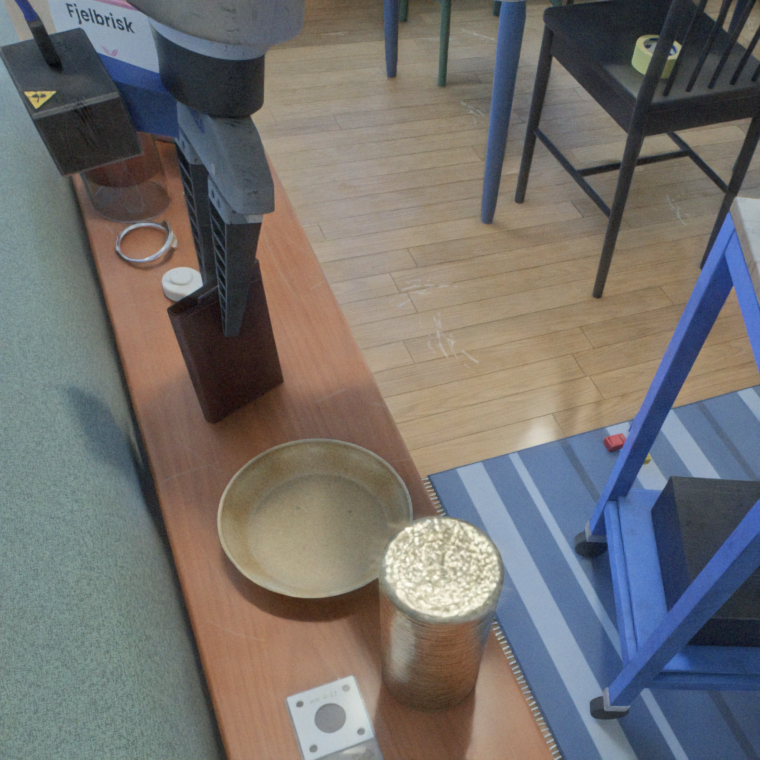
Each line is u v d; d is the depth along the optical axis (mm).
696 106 1500
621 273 1876
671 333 1780
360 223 1857
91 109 343
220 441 567
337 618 502
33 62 350
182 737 420
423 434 1528
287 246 692
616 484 1186
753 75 1516
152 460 551
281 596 506
